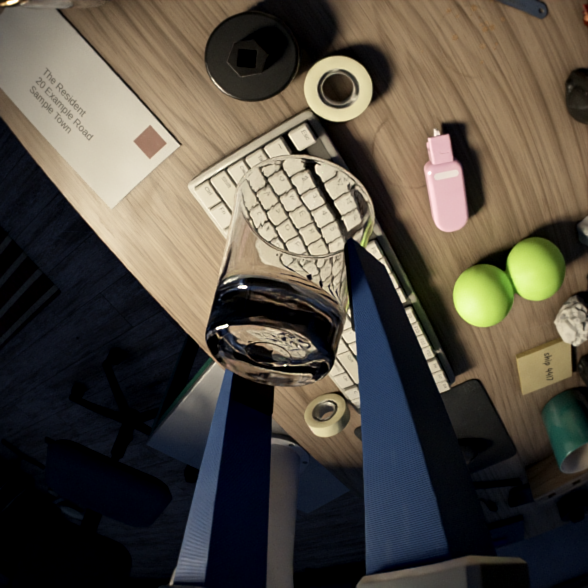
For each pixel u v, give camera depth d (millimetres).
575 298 412
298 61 291
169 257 443
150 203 408
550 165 344
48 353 1644
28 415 1956
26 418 1978
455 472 70
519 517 729
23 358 1688
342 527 2297
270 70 296
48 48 316
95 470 1229
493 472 632
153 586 3654
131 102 348
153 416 1606
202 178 370
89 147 375
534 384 496
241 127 358
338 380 488
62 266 1375
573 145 328
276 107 346
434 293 440
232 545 98
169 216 415
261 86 304
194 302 474
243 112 350
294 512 592
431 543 55
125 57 325
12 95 343
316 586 2964
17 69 327
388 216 395
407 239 407
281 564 503
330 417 508
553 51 282
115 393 1559
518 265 362
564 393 505
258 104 345
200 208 408
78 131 365
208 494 106
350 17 295
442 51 301
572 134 322
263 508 112
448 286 433
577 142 325
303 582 2954
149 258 446
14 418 2002
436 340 454
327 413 563
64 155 380
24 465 2334
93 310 1476
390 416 76
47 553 1240
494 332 462
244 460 117
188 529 104
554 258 344
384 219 397
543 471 591
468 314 386
